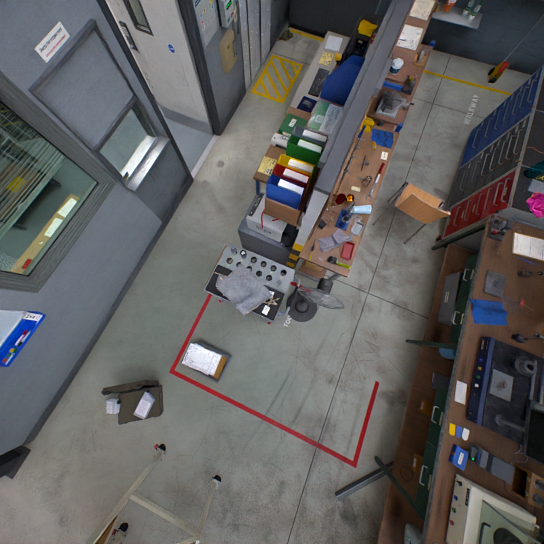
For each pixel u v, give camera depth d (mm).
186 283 3085
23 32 1324
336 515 2466
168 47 2632
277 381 2784
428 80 3973
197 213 3345
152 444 2619
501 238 2268
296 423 2671
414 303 3023
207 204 3382
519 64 3922
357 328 2942
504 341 2052
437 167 3547
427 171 3529
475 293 2157
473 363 2005
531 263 2226
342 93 1944
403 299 3036
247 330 2934
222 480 2536
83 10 1526
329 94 1995
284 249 2468
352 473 2555
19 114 1441
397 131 2667
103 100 1828
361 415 2694
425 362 2635
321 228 2307
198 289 3065
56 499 2506
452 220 3053
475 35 3822
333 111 1953
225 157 3588
